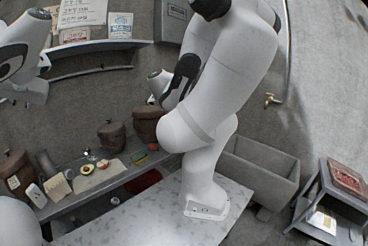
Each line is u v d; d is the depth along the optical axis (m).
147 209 0.489
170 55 1.069
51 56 0.377
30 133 0.493
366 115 0.261
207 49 0.294
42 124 0.552
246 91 0.205
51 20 0.078
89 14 0.430
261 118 1.041
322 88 0.539
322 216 0.550
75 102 0.690
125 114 1.019
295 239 0.664
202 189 0.423
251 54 0.148
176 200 0.535
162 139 0.296
